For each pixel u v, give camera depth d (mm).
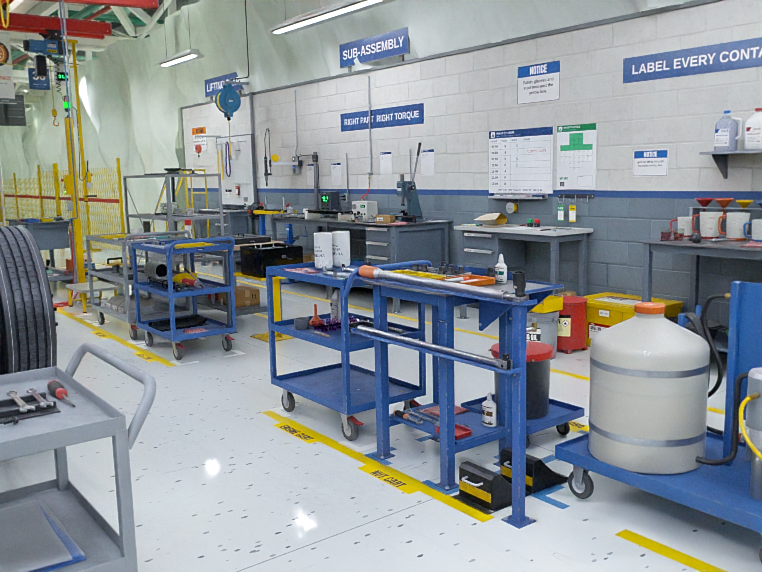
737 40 5362
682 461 2972
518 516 3018
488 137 7388
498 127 7269
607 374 3032
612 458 3054
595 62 6320
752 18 5263
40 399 1866
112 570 1727
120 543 1754
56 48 10597
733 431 2982
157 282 6104
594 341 3132
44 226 9339
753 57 5284
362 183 9132
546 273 6988
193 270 6597
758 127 5136
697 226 5650
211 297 7211
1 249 3937
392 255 7570
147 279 6317
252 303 7067
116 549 1839
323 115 9646
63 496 2154
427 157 8134
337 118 9411
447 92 7781
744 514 2605
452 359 3129
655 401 2930
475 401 4157
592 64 6350
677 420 2941
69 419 1783
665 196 5939
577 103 6509
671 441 2948
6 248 3942
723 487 2857
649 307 3052
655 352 2912
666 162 5894
